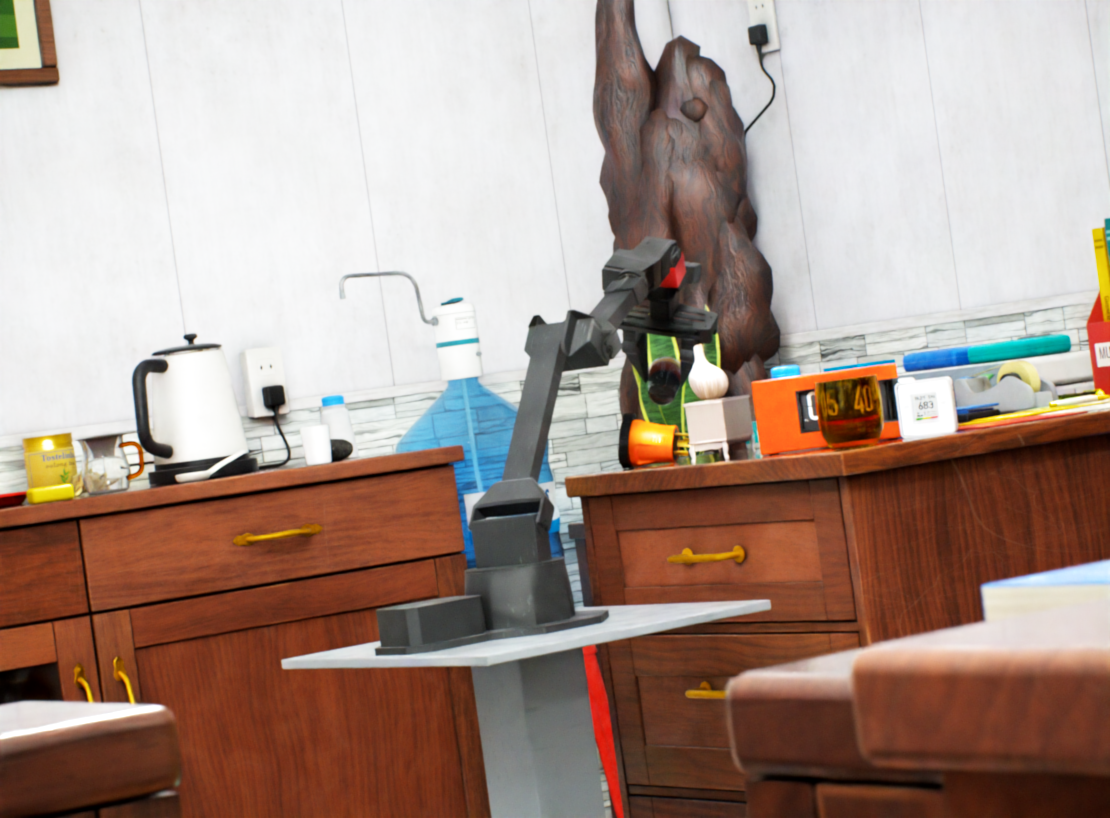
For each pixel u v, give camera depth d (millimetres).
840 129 5503
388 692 4940
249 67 5379
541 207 5696
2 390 5085
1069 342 4827
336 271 5448
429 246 5557
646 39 5853
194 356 4990
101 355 5187
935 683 668
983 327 5246
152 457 5224
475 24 5643
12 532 4596
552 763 3682
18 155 5128
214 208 5323
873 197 5450
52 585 4625
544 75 5719
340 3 5488
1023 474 3817
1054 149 5053
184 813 4728
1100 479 3887
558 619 3687
